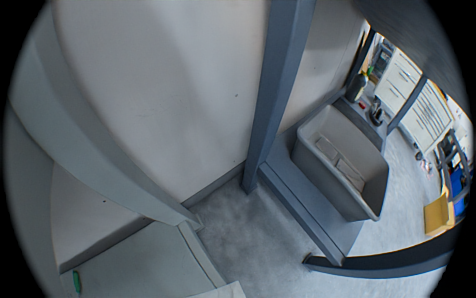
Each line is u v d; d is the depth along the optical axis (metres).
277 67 0.200
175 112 0.246
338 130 0.460
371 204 0.293
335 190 0.334
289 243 0.530
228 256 0.498
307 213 0.365
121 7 0.075
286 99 0.263
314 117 0.399
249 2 0.167
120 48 0.111
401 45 0.226
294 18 0.129
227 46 0.216
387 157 0.816
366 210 0.242
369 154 0.376
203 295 0.248
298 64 0.204
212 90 0.268
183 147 0.326
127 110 0.176
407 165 0.774
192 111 0.272
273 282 0.434
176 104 0.236
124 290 0.204
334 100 0.701
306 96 0.614
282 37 0.161
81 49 0.069
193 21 0.150
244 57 0.256
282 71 0.196
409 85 0.660
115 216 0.295
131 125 0.197
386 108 1.336
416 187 0.622
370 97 1.396
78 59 0.073
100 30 0.075
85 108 0.081
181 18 0.137
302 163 0.412
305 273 0.446
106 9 0.062
